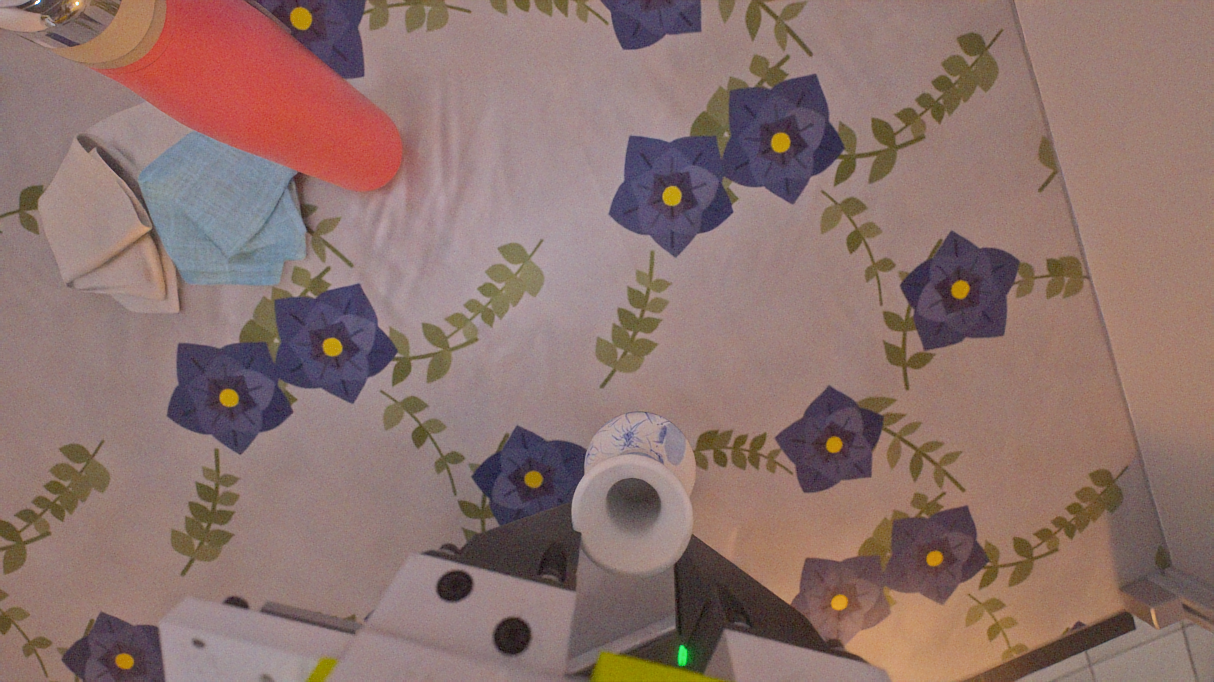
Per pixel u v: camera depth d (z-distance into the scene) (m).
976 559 0.426
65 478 0.382
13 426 0.374
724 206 0.372
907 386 0.400
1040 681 1.298
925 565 0.424
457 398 0.385
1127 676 1.307
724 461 0.402
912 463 0.410
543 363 0.384
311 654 0.088
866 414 0.402
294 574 0.401
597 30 0.350
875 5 0.355
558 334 0.381
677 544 0.140
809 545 0.417
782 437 0.402
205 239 0.342
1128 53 0.307
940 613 0.432
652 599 0.418
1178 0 0.275
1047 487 0.418
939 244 0.383
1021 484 0.417
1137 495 0.423
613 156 0.363
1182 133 0.299
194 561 0.396
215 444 0.383
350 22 0.343
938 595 0.429
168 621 0.087
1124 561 0.432
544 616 0.098
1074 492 0.420
